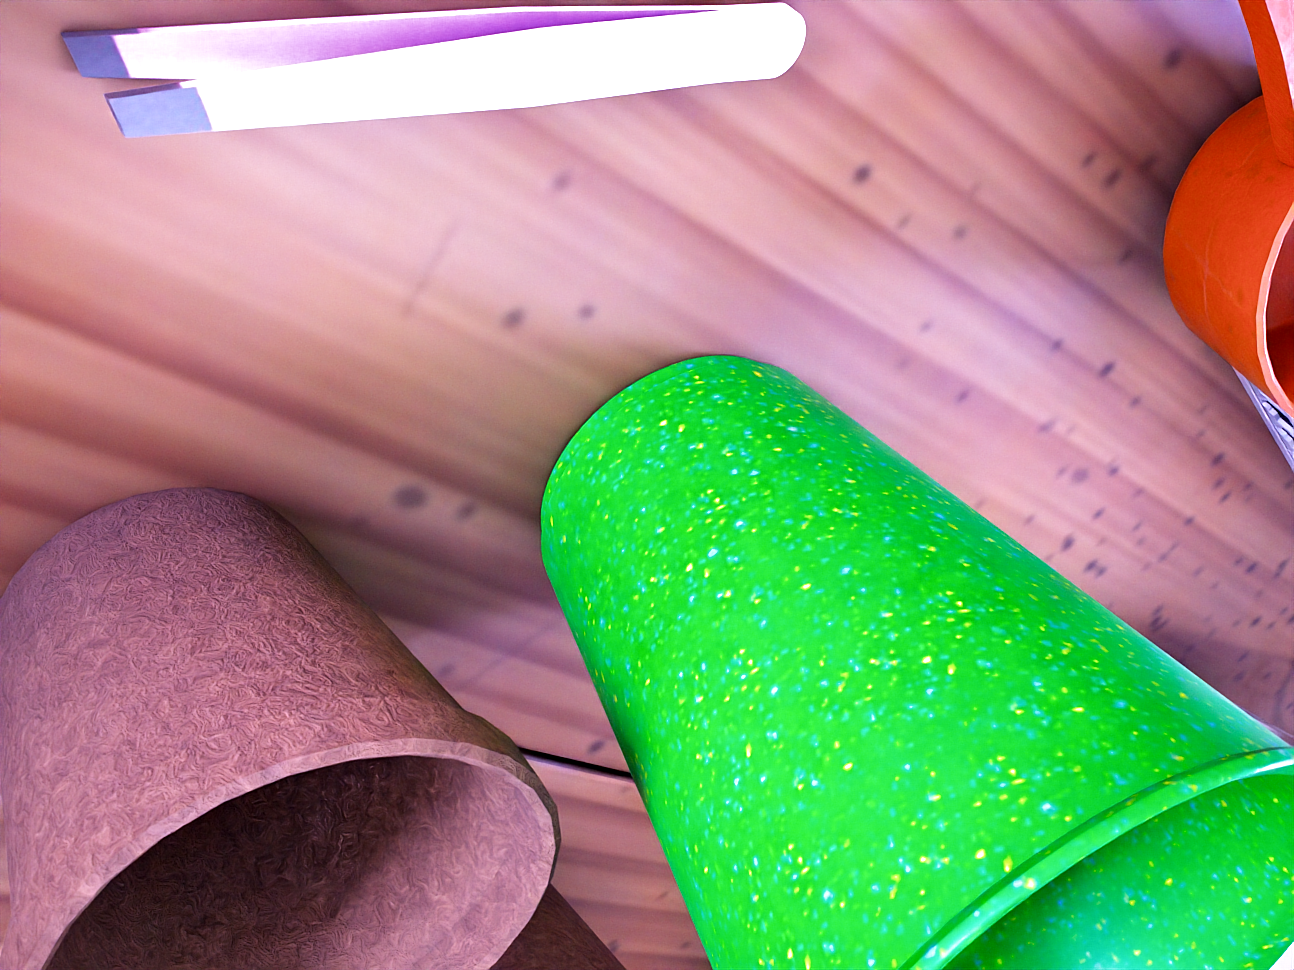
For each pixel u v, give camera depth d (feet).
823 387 0.911
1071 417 1.049
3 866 0.836
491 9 0.657
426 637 0.883
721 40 0.711
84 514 0.722
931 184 0.850
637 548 0.768
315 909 0.764
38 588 0.702
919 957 0.581
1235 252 0.867
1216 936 0.774
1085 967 0.804
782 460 0.763
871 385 0.930
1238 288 0.867
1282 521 1.284
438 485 0.815
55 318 0.654
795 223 0.820
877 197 0.837
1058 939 0.813
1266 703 1.498
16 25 0.574
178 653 0.641
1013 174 0.876
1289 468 1.234
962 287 0.915
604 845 1.102
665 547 0.755
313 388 0.739
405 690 0.653
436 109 0.641
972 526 0.741
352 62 0.605
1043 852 0.581
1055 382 1.016
